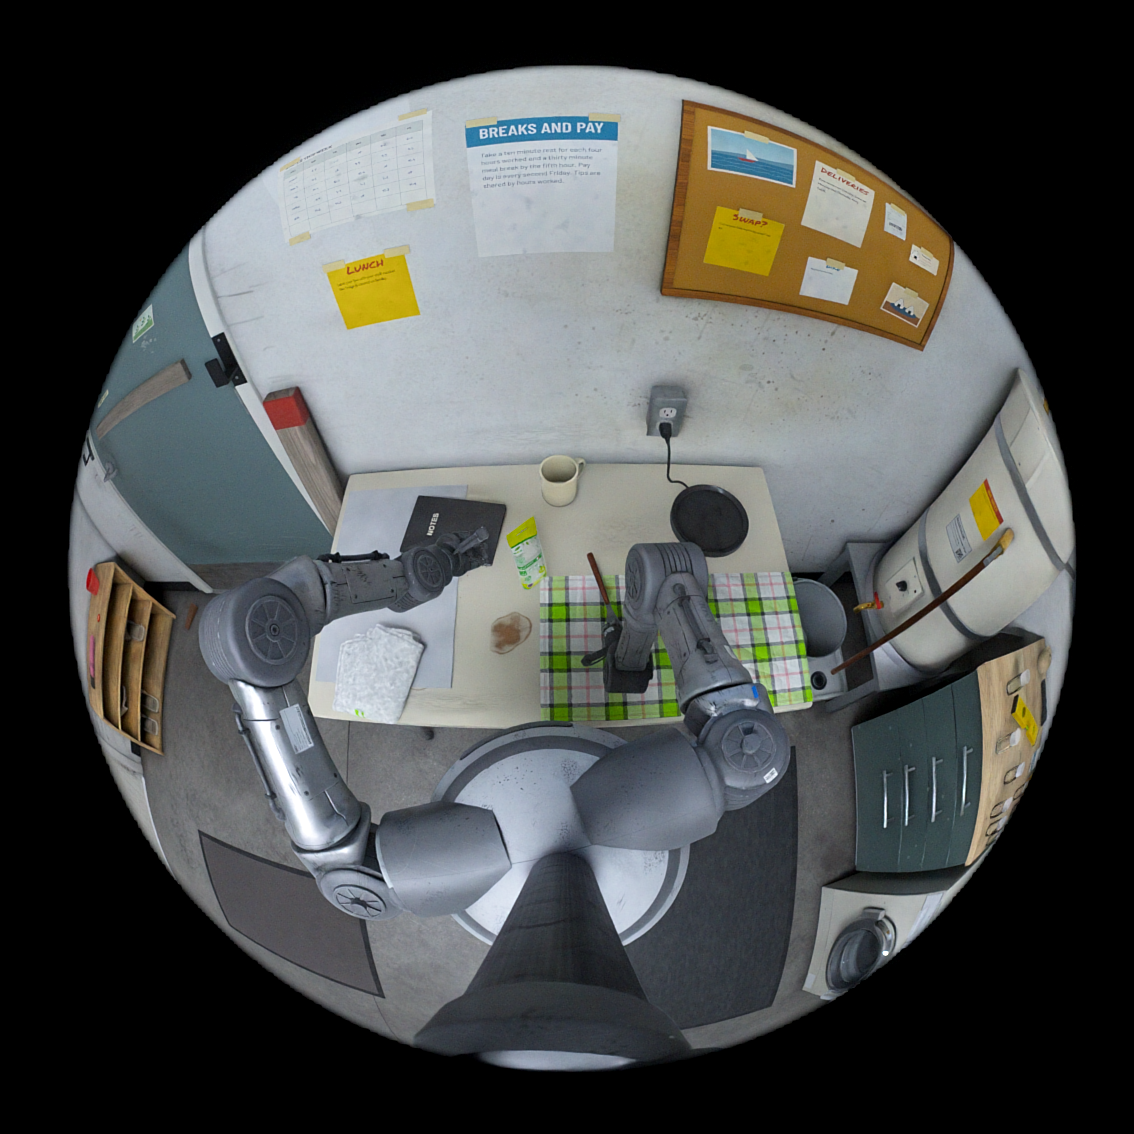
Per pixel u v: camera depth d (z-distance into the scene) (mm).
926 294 586
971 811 685
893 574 1238
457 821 345
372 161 429
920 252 488
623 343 834
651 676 736
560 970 81
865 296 649
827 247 572
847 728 1555
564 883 202
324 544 1460
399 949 1165
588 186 535
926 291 578
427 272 666
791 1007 932
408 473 1125
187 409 824
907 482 1191
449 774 406
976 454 843
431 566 520
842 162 361
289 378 829
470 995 63
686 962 1166
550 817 343
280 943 1050
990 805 595
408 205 534
